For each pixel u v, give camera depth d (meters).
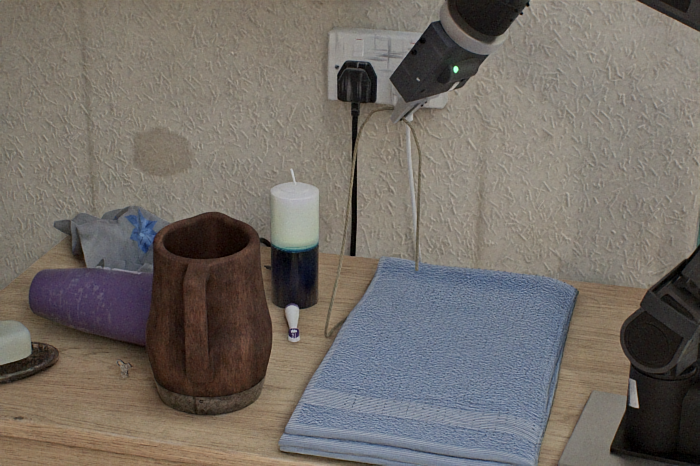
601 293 1.678
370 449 1.294
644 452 1.299
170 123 1.810
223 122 1.791
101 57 1.800
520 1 1.271
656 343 1.248
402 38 1.652
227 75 1.765
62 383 1.444
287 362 1.496
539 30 1.641
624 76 1.636
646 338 1.253
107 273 1.518
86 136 1.849
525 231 1.741
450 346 1.493
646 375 1.280
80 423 1.367
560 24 1.632
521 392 1.393
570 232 1.726
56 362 1.489
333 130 1.756
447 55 1.312
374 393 1.391
